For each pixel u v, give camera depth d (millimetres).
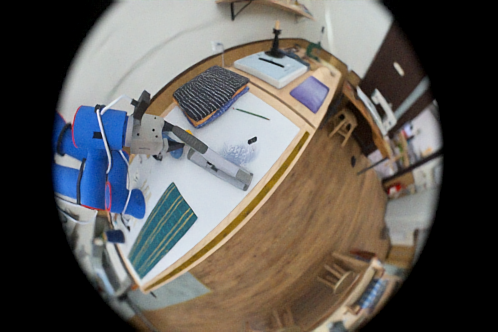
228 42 518
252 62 575
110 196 145
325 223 975
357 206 976
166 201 354
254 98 524
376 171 1121
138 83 279
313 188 1138
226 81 482
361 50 363
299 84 559
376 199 930
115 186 188
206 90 465
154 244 273
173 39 263
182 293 559
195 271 783
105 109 56
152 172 401
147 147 174
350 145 1323
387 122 434
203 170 406
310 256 838
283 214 1061
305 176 1190
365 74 540
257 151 429
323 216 1011
